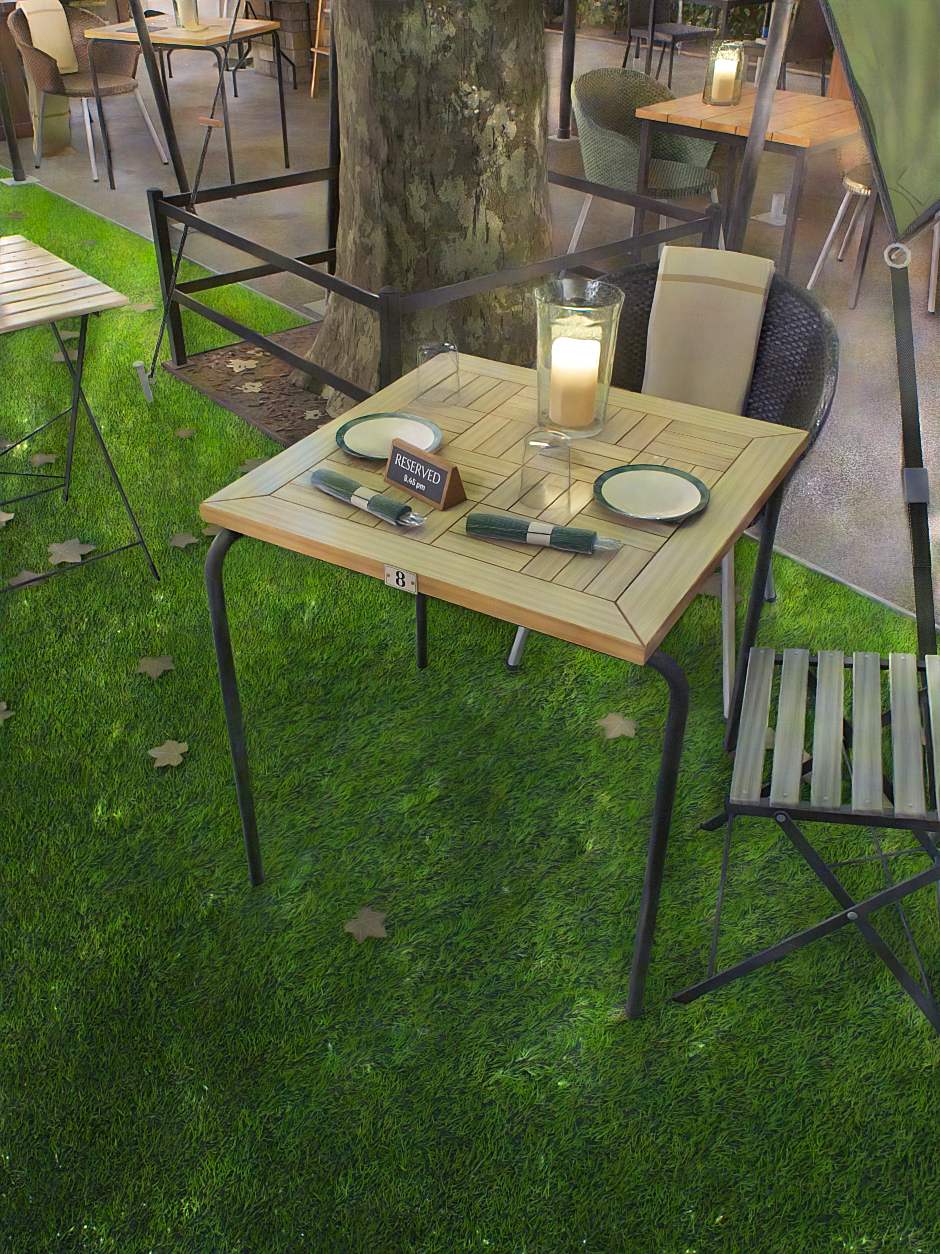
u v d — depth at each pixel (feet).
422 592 4.909
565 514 5.307
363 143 10.477
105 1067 5.648
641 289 8.201
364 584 9.272
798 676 5.824
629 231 17.614
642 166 13.633
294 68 26.978
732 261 7.895
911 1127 5.389
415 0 9.585
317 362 12.253
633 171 13.998
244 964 6.171
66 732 7.712
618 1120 5.411
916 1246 4.960
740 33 31.257
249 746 7.647
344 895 6.551
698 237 17.377
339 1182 5.176
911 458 7.156
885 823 4.976
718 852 6.828
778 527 10.067
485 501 5.405
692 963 6.160
